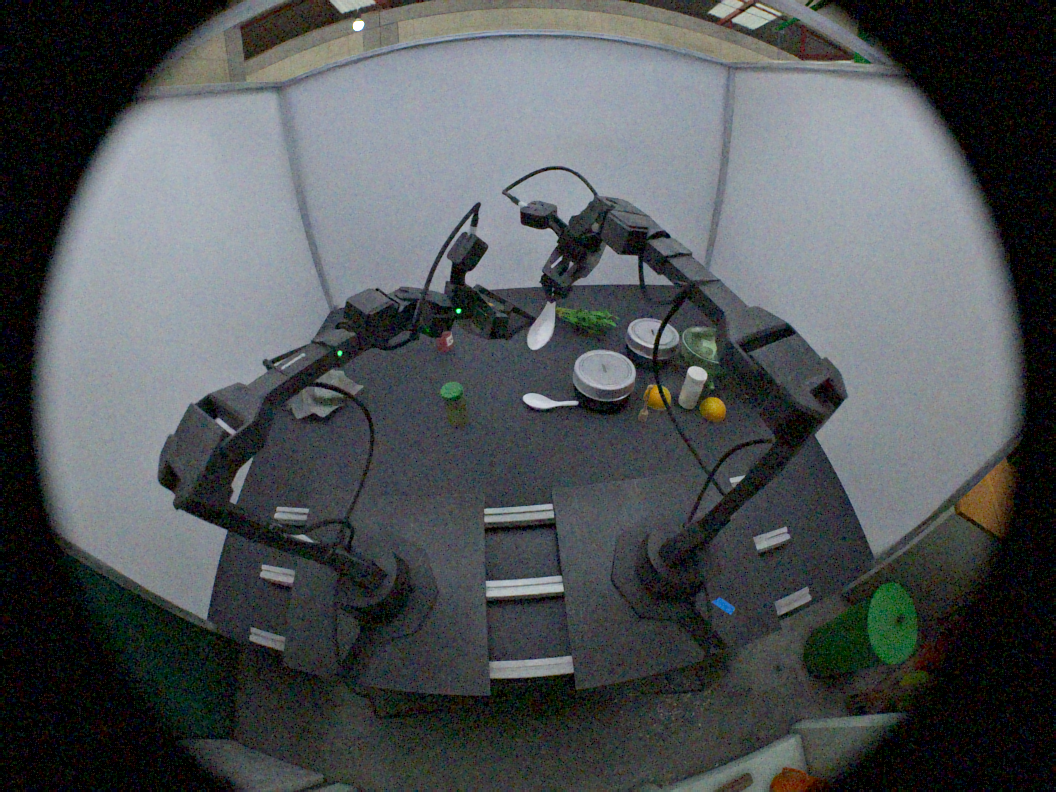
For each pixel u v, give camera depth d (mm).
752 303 1045
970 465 270
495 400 918
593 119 915
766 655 964
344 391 411
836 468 690
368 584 438
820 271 694
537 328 652
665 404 501
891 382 498
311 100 736
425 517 646
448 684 423
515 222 1164
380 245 1166
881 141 345
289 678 915
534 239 1214
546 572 602
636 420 857
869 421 574
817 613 1031
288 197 907
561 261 539
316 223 1061
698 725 813
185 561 443
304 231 1051
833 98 414
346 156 914
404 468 771
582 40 710
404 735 830
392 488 733
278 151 780
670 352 944
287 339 993
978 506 484
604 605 520
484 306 489
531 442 820
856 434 620
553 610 549
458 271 484
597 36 685
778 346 268
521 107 880
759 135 761
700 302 328
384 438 834
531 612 548
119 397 334
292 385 299
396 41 1825
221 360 668
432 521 641
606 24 1845
